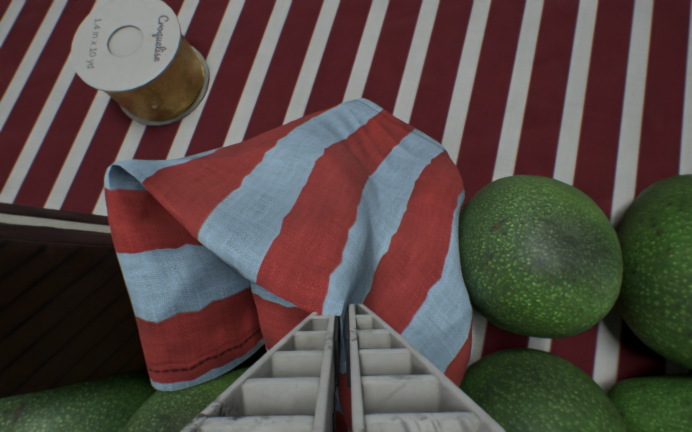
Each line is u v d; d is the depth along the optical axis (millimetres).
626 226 172
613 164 210
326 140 167
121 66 203
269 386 63
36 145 241
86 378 128
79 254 113
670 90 218
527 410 129
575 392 133
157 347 119
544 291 118
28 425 129
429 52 237
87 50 207
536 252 119
